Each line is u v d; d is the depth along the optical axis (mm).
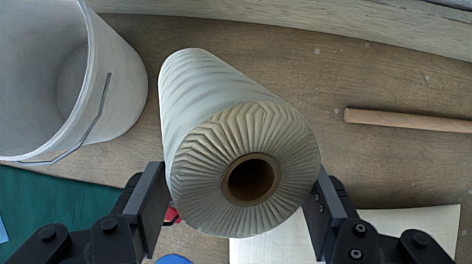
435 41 369
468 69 418
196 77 125
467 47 362
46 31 358
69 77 441
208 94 100
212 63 148
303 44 428
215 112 84
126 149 441
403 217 377
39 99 397
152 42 437
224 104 86
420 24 328
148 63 437
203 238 438
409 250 72
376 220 376
